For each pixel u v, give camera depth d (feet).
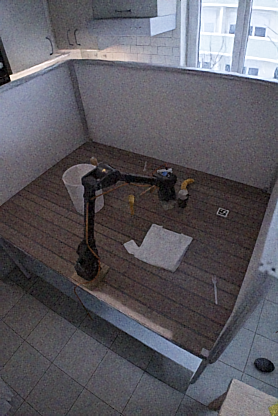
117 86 5.534
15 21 4.888
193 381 4.586
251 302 1.637
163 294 3.728
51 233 4.736
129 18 5.359
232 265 4.017
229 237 4.433
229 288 3.732
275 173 4.819
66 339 5.640
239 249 4.234
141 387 4.859
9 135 5.038
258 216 4.757
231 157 5.229
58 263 4.231
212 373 4.968
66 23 6.468
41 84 5.269
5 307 6.257
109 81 5.552
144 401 4.664
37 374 5.076
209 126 5.025
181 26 6.095
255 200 5.081
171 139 5.742
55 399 4.713
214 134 5.085
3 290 6.626
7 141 5.045
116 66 5.085
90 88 5.974
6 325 5.900
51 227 4.850
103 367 5.175
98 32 5.858
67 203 5.335
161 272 4.000
